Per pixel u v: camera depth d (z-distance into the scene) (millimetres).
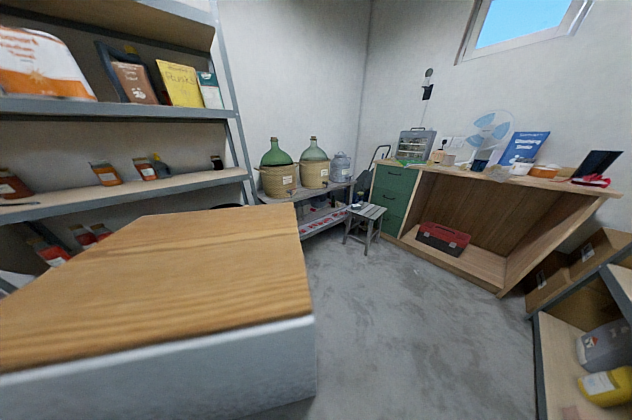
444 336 906
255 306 322
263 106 1273
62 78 564
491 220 1352
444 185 1547
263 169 1199
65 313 305
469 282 1241
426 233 1484
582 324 839
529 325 941
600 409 563
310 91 1473
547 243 873
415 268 1390
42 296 338
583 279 742
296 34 1208
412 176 1305
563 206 930
